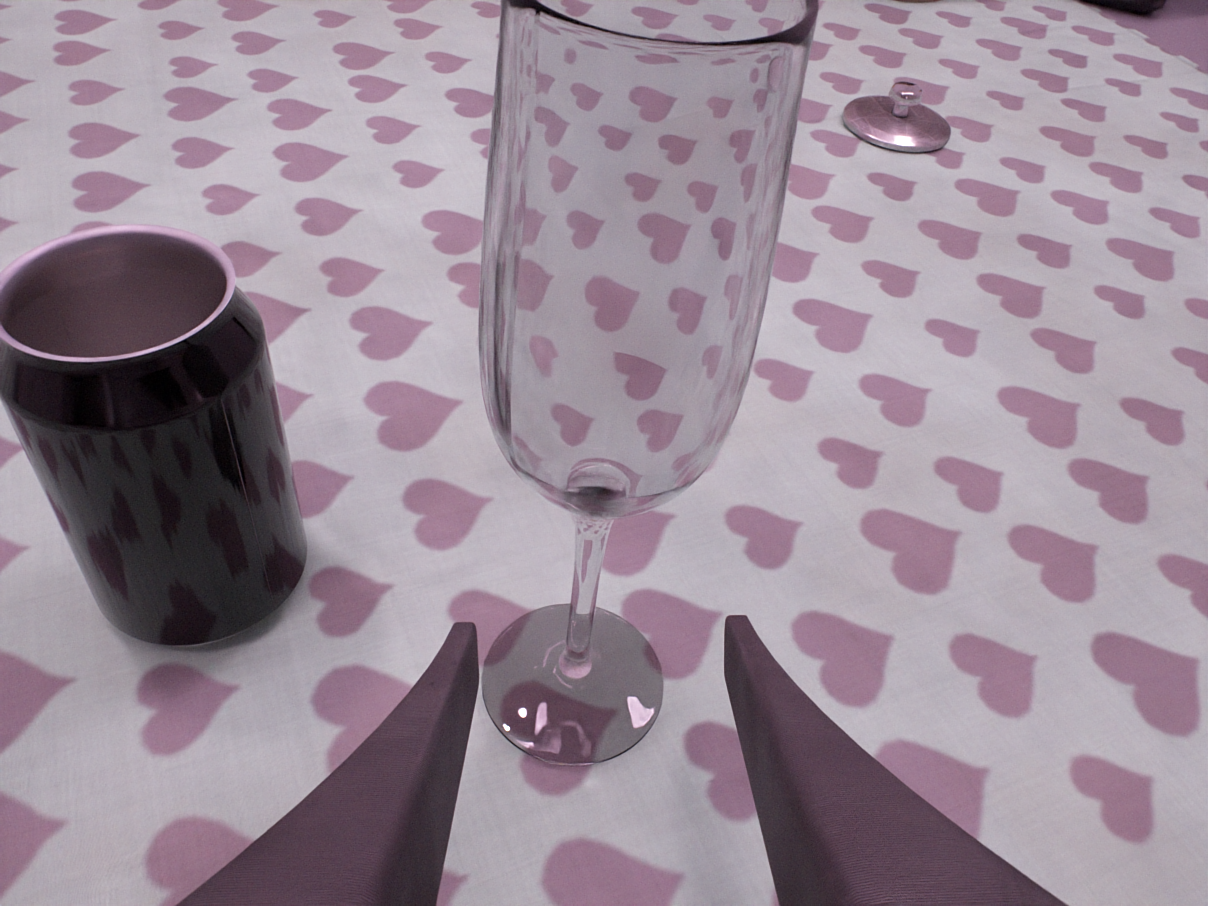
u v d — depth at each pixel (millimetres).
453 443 381
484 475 370
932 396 430
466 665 143
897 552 364
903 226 530
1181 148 635
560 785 286
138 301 283
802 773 106
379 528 347
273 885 88
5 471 349
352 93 575
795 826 102
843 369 437
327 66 596
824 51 688
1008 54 719
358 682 304
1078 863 285
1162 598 361
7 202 464
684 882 270
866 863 89
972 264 510
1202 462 417
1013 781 302
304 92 570
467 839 273
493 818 277
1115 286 509
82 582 319
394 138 543
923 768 302
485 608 328
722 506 371
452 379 407
